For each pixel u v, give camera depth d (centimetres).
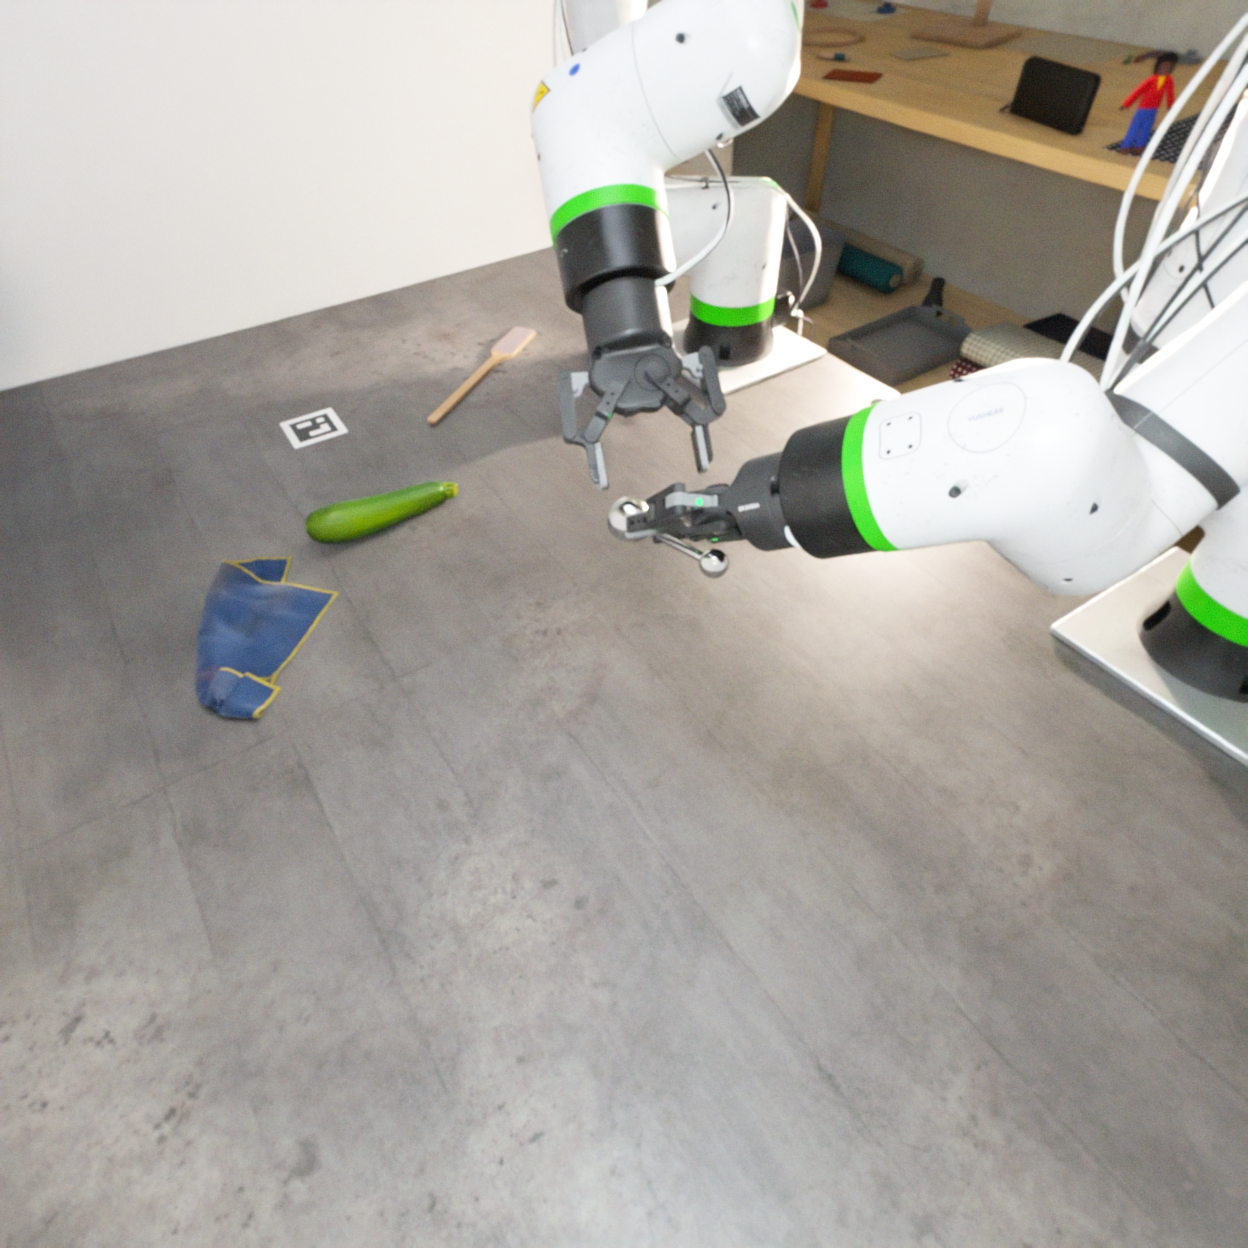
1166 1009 62.6
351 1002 64.0
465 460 115.4
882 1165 56.0
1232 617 77.2
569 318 145.5
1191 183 139.7
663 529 65.8
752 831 73.5
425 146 143.4
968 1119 57.7
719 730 81.4
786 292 132.8
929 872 70.4
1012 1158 56.2
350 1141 57.6
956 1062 60.2
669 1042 61.4
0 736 83.1
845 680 85.5
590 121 64.0
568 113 64.4
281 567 100.0
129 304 133.2
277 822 75.3
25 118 113.8
